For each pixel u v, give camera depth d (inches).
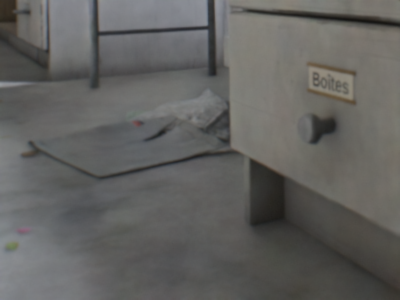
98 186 38.20
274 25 27.54
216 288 25.55
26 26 85.93
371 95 21.87
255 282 26.02
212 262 27.88
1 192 37.28
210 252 28.90
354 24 22.76
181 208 34.44
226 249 29.20
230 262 27.87
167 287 25.67
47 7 76.95
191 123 50.38
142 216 33.34
